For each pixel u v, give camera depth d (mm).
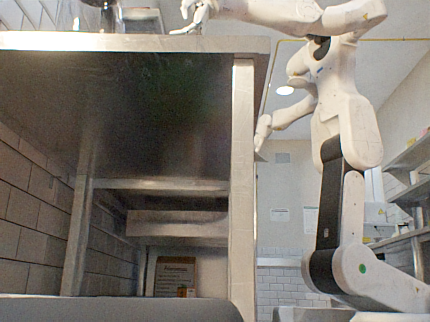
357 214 1394
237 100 781
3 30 1177
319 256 1371
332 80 1554
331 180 1468
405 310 1329
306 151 6855
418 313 1351
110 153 1392
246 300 672
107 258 2229
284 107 5752
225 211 2415
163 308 335
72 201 1706
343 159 1452
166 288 2679
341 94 1511
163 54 804
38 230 1416
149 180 1760
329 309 1458
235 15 1291
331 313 1456
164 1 3752
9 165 1216
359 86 5143
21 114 1105
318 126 1588
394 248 3309
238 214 715
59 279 1597
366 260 1312
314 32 1360
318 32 1359
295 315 1430
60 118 1121
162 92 956
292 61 1776
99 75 891
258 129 2296
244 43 795
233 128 764
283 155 6844
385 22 3963
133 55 812
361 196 1424
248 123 766
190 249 3052
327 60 1584
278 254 6359
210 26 4071
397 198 4571
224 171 1558
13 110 1082
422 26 4012
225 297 2944
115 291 2410
